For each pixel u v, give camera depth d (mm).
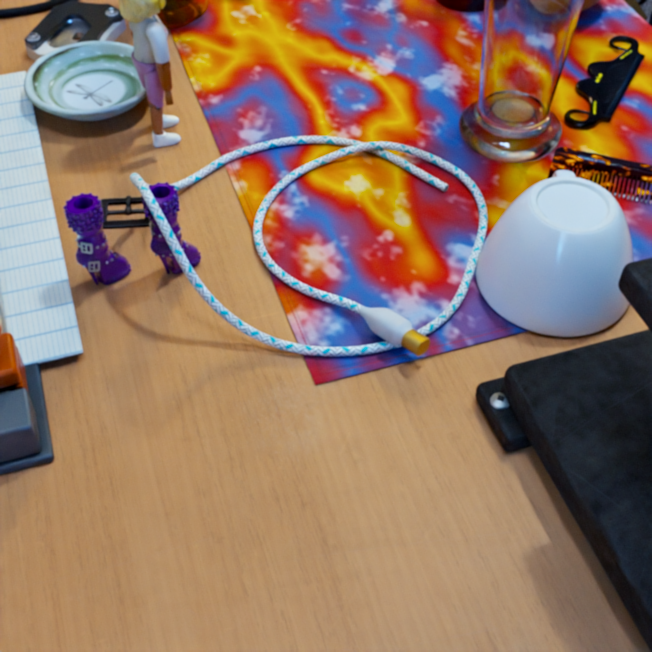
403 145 653
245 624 428
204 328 549
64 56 709
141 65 621
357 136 675
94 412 507
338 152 651
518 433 485
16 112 678
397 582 443
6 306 549
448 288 572
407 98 708
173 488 476
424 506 471
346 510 468
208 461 487
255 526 462
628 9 801
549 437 460
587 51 755
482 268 564
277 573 445
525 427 481
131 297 566
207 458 488
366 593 439
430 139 673
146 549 452
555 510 470
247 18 783
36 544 454
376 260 588
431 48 755
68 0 793
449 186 638
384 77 726
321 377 524
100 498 471
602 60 747
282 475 482
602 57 750
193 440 496
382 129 681
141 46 612
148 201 523
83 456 488
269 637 424
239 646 421
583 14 794
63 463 485
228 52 747
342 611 433
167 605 433
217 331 548
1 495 472
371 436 499
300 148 664
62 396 514
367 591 439
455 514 468
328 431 501
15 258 576
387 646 422
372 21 782
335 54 747
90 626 426
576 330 542
